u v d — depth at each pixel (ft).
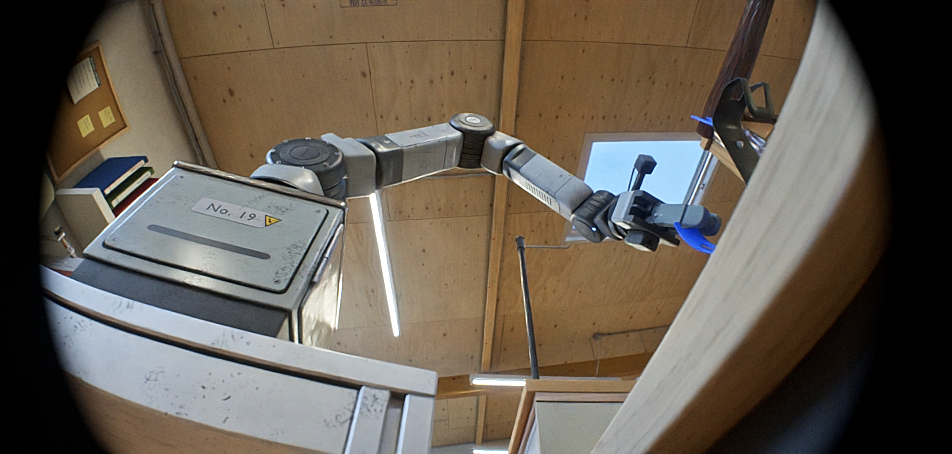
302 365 0.619
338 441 0.551
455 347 12.584
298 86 6.752
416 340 12.066
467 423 16.465
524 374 12.630
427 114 7.429
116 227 1.004
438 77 7.002
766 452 0.361
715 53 7.261
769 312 0.291
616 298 12.012
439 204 8.831
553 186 2.233
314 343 1.355
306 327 1.156
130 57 4.989
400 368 0.669
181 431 0.526
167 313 0.606
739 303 0.324
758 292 0.300
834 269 0.257
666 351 0.454
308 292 1.106
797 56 7.417
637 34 6.889
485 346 11.714
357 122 7.347
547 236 9.914
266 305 0.992
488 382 11.926
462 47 6.714
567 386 2.633
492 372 12.675
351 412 0.591
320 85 6.801
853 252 0.245
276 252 1.118
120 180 4.326
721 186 9.581
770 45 7.223
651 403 0.481
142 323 0.577
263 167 1.619
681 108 8.001
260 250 1.105
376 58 6.642
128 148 5.196
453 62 6.863
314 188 1.596
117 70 4.773
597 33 6.812
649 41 6.996
